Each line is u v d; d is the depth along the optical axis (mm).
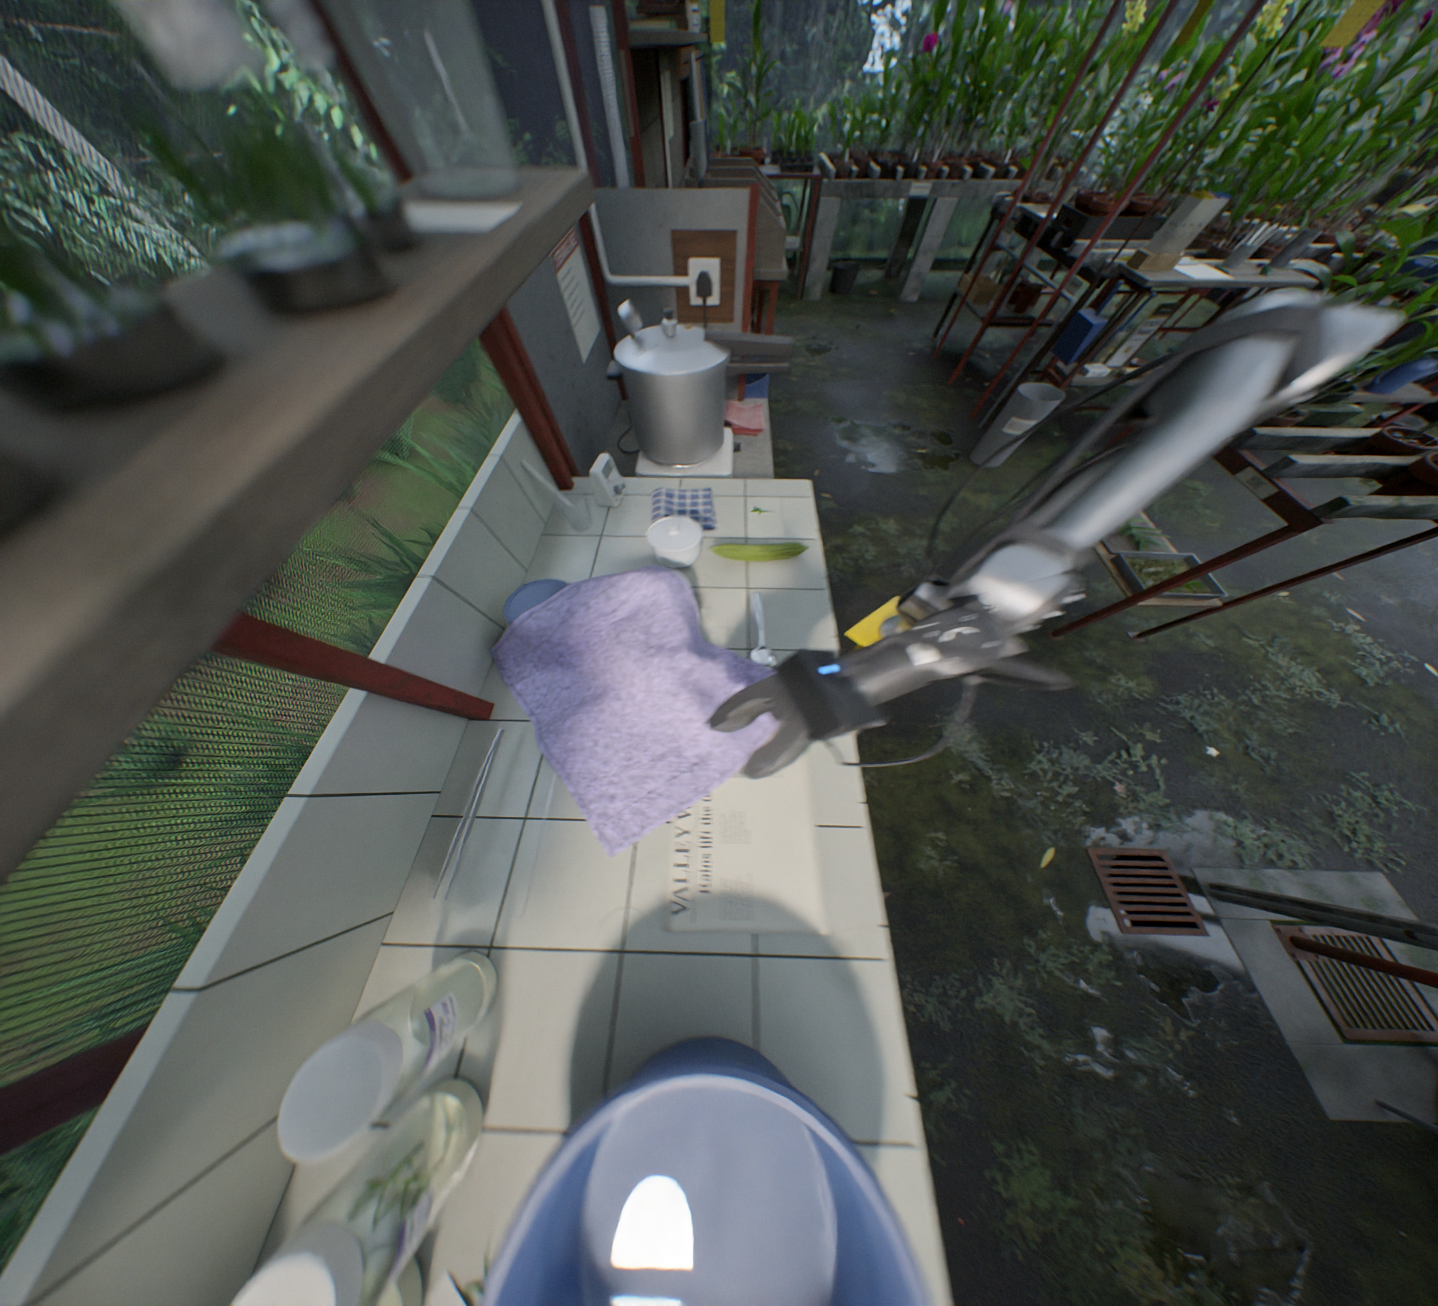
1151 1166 802
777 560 617
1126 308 1574
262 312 171
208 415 124
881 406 2458
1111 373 1879
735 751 442
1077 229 1744
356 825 327
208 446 115
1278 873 1081
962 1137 824
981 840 1128
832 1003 334
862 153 2947
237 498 106
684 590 500
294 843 279
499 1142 292
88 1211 190
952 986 955
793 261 3708
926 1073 875
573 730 432
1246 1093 858
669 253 862
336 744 309
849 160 2769
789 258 3810
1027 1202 778
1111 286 1638
